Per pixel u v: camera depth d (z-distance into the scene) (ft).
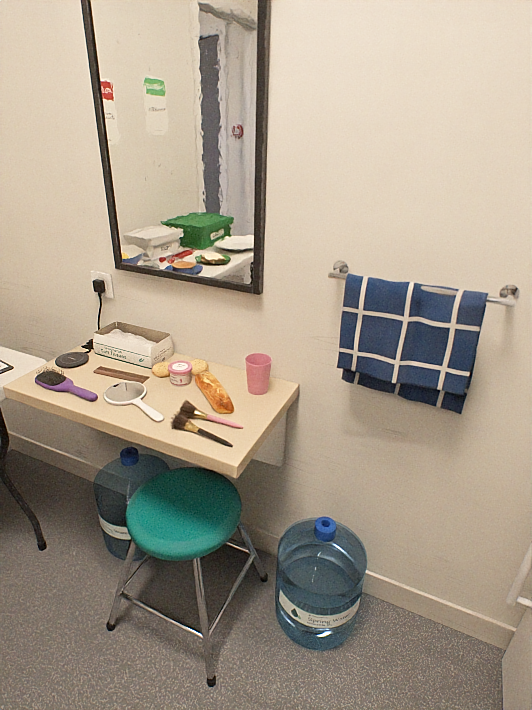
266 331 4.256
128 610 4.870
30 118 4.386
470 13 2.698
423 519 4.393
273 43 3.213
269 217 3.771
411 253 3.411
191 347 4.736
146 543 3.884
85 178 4.406
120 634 4.642
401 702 4.155
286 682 4.281
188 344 4.737
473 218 3.140
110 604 4.925
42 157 4.523
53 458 6.764
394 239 3.421
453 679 4.338
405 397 3.709
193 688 4.217
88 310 5.164
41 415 6.486
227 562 5.426
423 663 4.460
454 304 3.156
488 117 2.869
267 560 5.464
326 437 4.477
